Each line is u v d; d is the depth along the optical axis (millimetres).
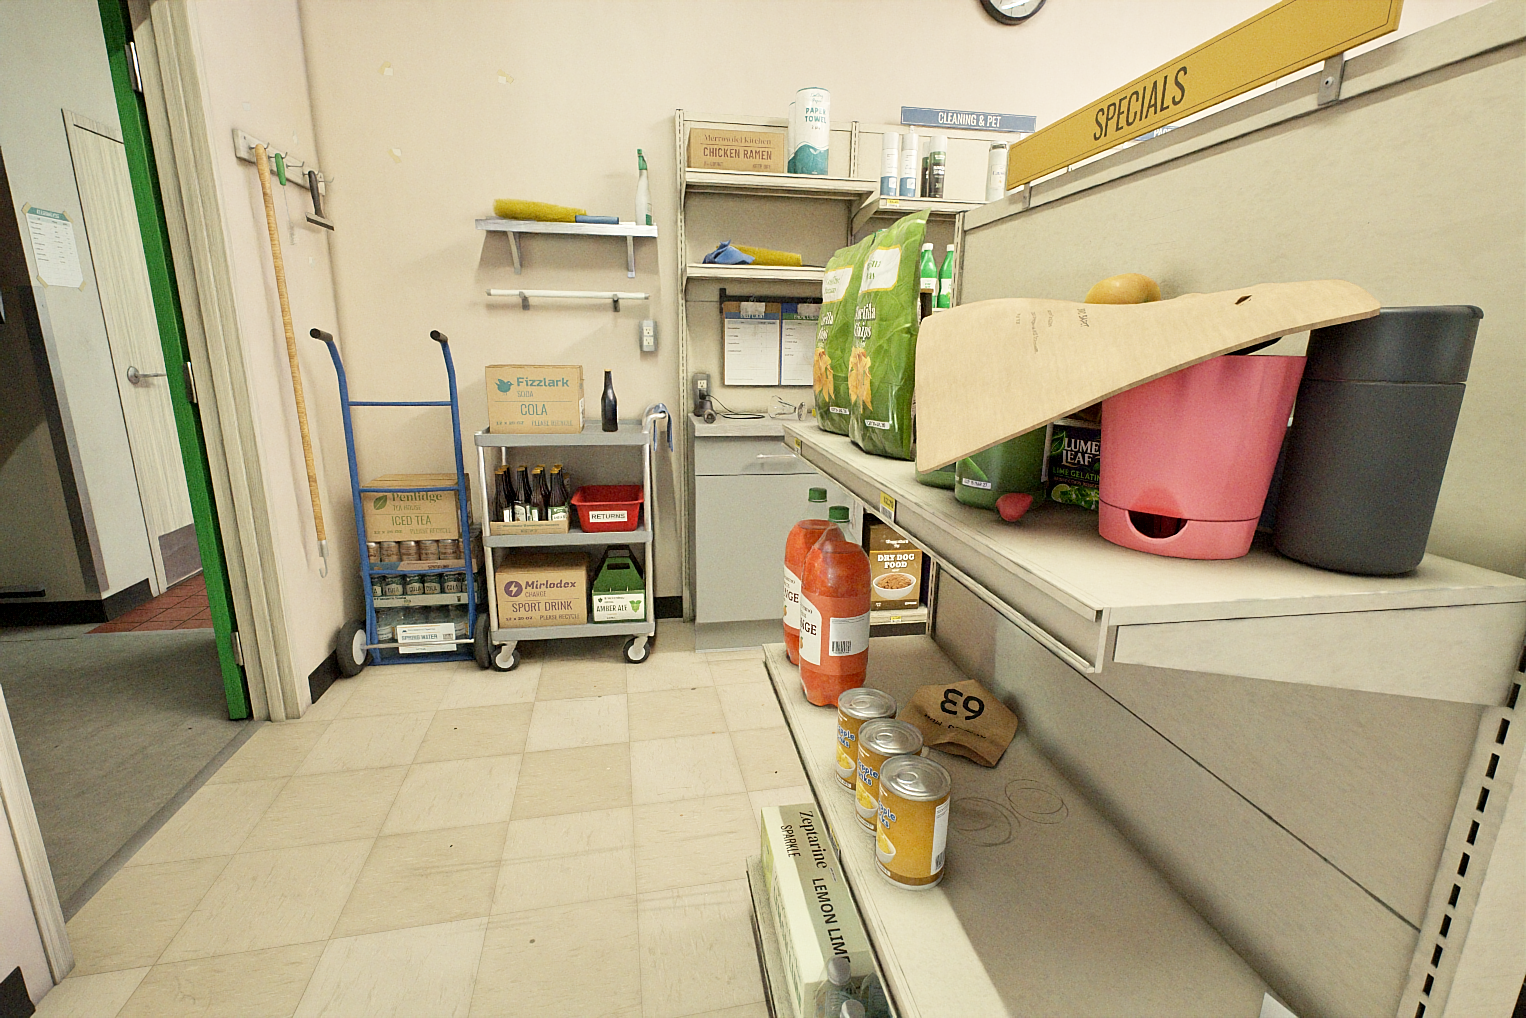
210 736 2102
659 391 2821
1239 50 630
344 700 2321
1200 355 417
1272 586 417
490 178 2543
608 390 2553
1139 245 781
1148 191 765
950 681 1189
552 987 1302
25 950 1234
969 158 2752
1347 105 548
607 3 2475
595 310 2709
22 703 2274
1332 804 575
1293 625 406
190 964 1339
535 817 1765
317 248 2420
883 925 687
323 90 2396
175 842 1660
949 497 649
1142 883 745
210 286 1877
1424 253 497
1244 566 454
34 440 2731
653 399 2825
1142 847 802
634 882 1557
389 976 1319
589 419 2801
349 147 2447
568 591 2551
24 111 2600
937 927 685
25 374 2674
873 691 926
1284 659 411
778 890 1212
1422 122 496
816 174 2401
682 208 2581
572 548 2913
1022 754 979
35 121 2646
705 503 2513
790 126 2510
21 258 2587
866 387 862
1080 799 883
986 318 571
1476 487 470
